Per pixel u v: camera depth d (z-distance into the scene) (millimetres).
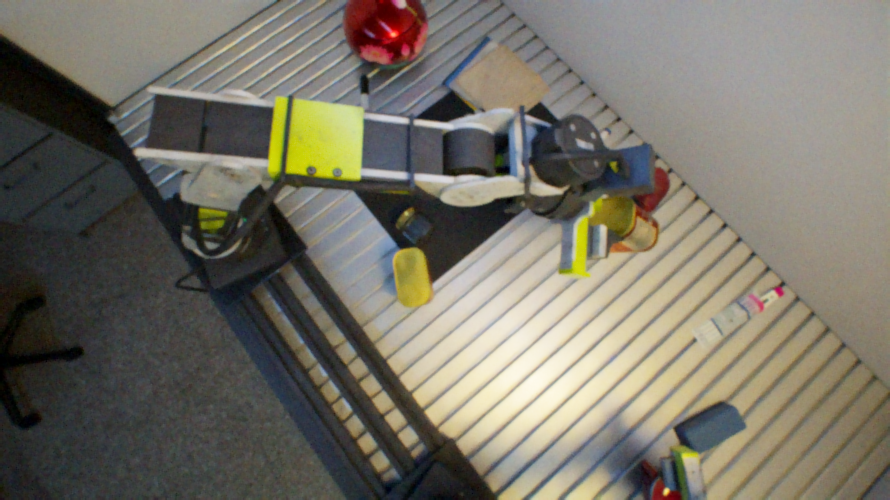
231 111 303
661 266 723
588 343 694
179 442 1493
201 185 328
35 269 1645
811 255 631
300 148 308
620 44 671
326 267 727
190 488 1457
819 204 564
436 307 709
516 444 669
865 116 449
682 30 564
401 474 621
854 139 474
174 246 1664
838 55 433
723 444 656
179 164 294
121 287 1626
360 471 627
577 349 692
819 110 485
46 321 1596
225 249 321
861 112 450
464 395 676
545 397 674
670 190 756
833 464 647
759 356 687
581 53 761
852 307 629
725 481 643
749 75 528
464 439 660
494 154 359
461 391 677
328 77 815
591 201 413
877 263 549
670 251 730
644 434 660
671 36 585
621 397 673
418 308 709
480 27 840
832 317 675
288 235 703
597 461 662
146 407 1521
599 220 502
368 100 791
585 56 758
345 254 732
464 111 791
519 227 741
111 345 1574
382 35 708
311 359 690
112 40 705
